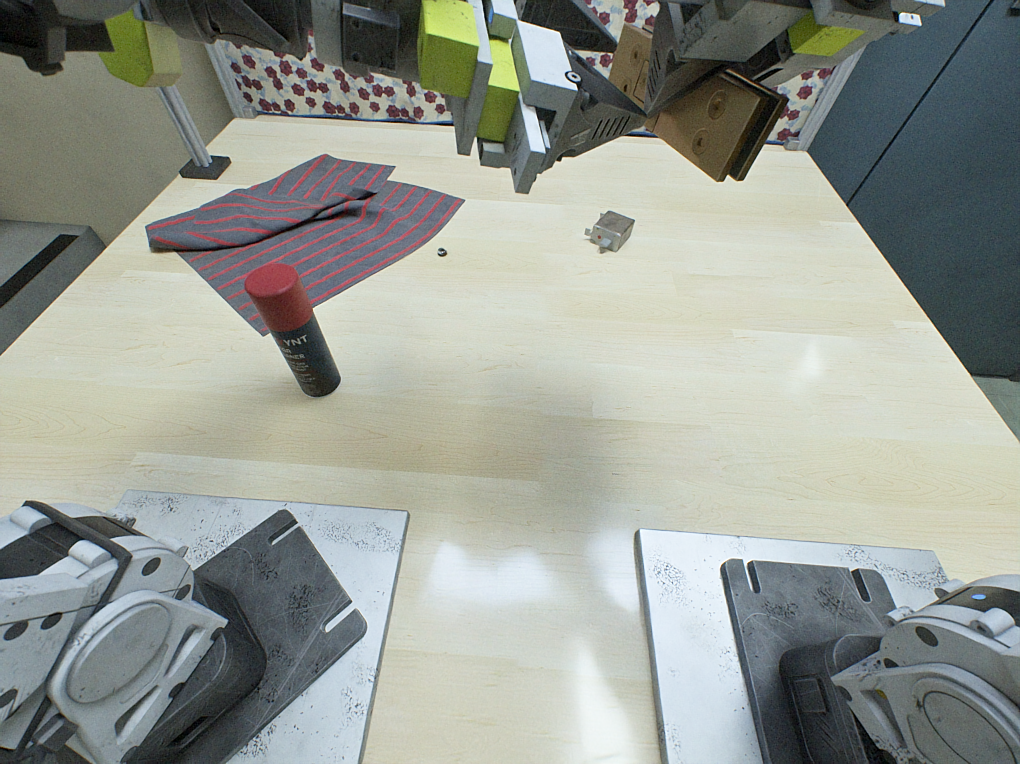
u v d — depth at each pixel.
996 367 1.402
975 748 0.189
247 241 0.626
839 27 0.182
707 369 0.517
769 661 0.322
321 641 0.322
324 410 0.469
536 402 0.482
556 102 0.181
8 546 0.190
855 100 0.858
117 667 0.199
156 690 0.235
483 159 0.201
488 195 0.730
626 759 0.304
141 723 0.229
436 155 0.807
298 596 0.340
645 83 0.268
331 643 0.322
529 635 0.348
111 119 0.994
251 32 0.188
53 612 0.167
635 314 0.569
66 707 0.186
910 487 0.433
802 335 0.554
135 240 0.634
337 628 0.327
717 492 0.424
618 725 0.315
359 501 0.410
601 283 0.604
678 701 0.314
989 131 0.882
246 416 0.462
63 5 0.120
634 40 0.271
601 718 0.317
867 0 0.173
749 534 0.401
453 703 0.320
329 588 0.344
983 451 0.460
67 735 0.189
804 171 0.807
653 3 0.718
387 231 0.657
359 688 0.314
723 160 0.228
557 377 0.504
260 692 0.303
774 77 0.239
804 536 0.401
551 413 0.474
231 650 0.269
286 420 0.460
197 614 0.241
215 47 0.782
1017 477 0.443
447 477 0.427
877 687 0.231
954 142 0.902
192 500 0.393
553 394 0.489
